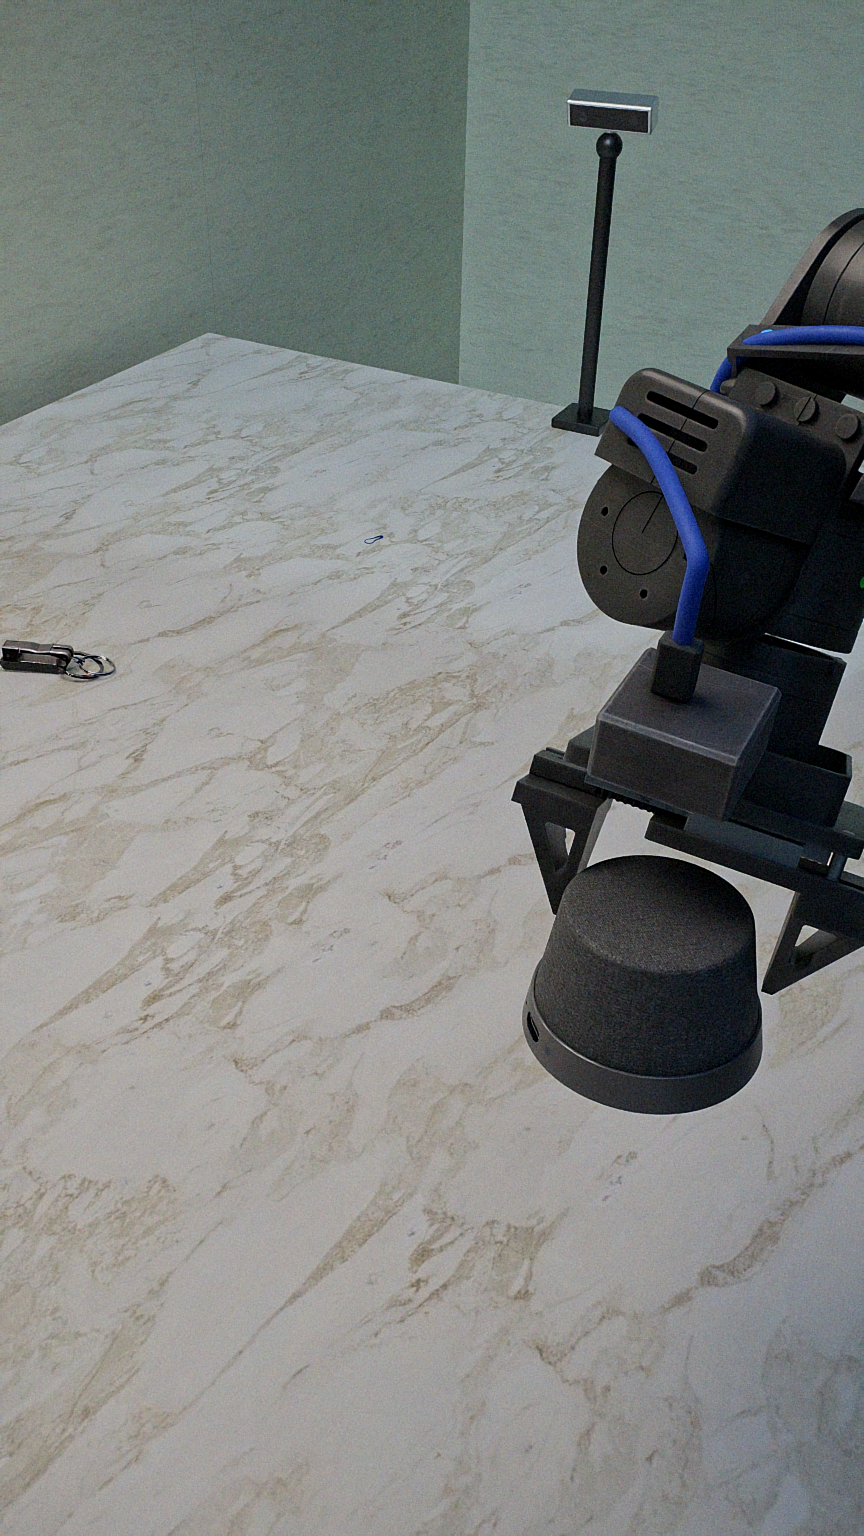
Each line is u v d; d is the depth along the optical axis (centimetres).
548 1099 74.0
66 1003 79.2
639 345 248.0
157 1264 65.2
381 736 102.7
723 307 237.3
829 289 43.3
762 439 38.2
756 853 45.6
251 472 143.0
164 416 155.4
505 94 236.0
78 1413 59.2
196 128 176.7
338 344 224.0
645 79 224.1
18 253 155.2
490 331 260.5
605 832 93.6
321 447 149.0
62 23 151.6
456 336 262.7
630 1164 70.6
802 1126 73.0
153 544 128.5
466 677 110.1
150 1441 58.3
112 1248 65.9
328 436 151.7
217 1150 70.8
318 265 211.8
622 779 37.5
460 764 100.0
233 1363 61.2
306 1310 63.4
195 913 85.8
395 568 125.6
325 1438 58.5
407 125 223.8
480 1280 64.9
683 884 49.5
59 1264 65.1
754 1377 61.2
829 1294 64.8
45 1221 67.0
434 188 238.1
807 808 45.0
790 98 215.5
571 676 110.6
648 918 47.7
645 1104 47.2
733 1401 60.3
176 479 141.0
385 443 150.4
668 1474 57.6
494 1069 75.7
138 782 97.2
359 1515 55.9
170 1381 60.4
